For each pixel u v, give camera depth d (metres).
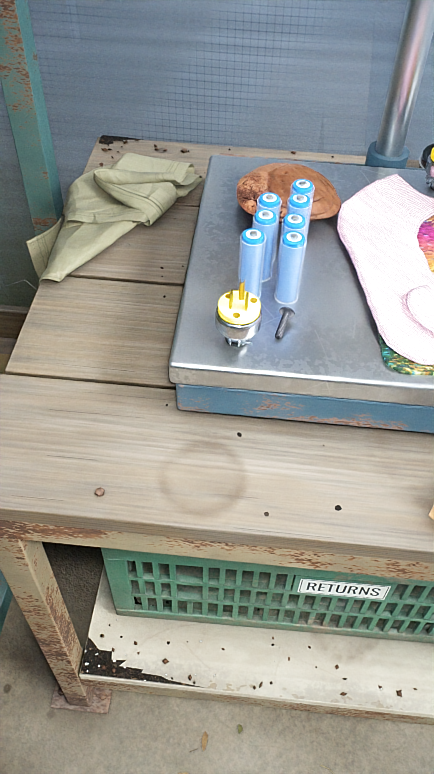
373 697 0.905
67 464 0.587
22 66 0.819
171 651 0.938
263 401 0.587
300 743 1.012
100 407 0.629
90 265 0.761
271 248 0.602
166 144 0.933
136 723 1.025
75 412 0.625
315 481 0.582
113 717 1.030
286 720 1.033
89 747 1.002
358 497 0.573
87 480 0.577
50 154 0.932
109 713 1.033
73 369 0.660
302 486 0.578
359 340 0.579
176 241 0.793
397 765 0.996
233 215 0.691
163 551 0.598
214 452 0.599
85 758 0.993
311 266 0.641
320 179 0.700
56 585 0.766
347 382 0.551
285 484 0.579
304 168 0.711
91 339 0.687
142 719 1.029
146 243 0.789
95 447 0.600
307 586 0.838
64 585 1.164
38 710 1.034
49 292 0.731
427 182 0.719
